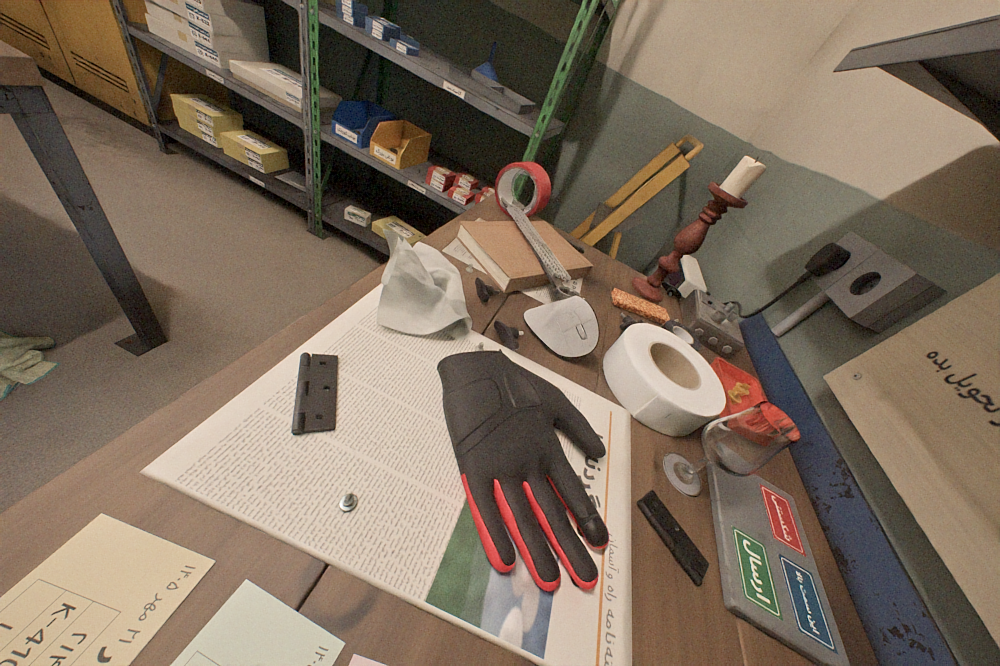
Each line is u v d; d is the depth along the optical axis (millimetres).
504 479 269
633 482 342
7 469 758
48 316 1003
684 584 287
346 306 358
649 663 237
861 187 635
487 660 205
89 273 1140
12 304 988
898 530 346
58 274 1098
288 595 192
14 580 161
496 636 215
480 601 224
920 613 297
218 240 1455
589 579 243
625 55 1293
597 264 697
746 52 1188
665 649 247
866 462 403
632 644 241
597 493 316
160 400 963
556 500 274
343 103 1376
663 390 384
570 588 251
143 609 168
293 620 185
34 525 174
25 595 158
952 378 344
